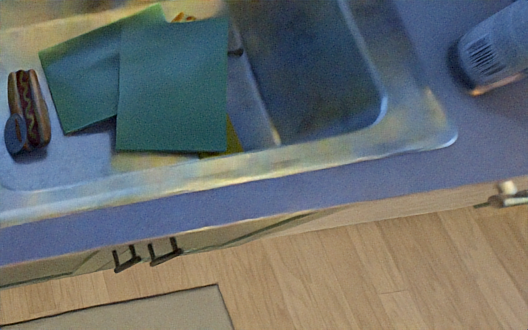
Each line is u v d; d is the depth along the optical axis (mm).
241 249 1550
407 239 1569
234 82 915
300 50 806
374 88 696
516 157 664
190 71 838
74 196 638
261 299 1509
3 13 899
